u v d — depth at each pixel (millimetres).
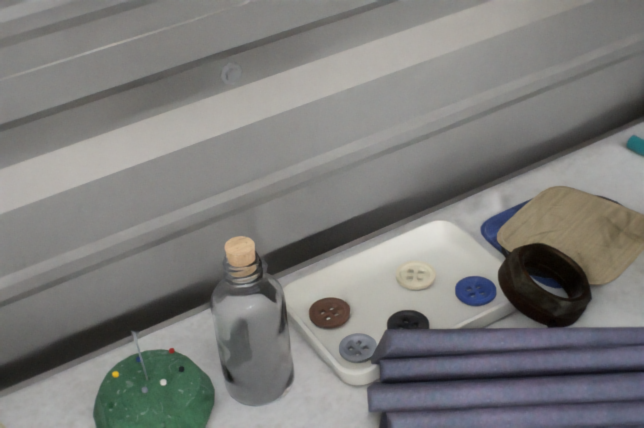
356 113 628
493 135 705
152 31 525
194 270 624
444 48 643
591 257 619
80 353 635
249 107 593
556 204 665
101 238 575
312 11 572
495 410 470
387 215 718
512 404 468
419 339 486
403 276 614
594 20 700
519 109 706
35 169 546
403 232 660
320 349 555
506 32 661
